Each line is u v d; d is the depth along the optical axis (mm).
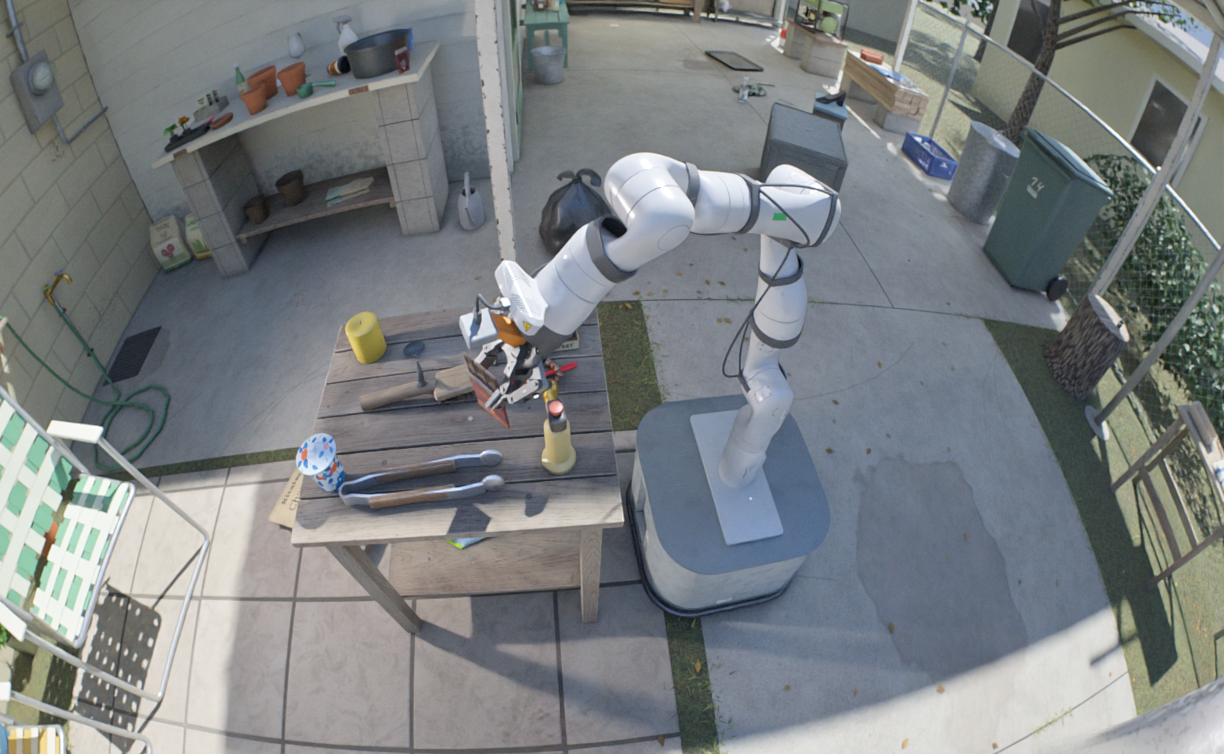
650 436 1323
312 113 2010
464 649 1346
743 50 4224
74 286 1585
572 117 2973
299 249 2268
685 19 4921
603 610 1411
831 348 1927
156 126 1707
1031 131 1737
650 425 1340
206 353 1915
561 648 1356
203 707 1193
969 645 1329
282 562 1446
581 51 3880
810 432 1717
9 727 699
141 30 1217
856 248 2314
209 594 1374
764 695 1290
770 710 1270
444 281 2078
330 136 2149
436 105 2147
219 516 1515
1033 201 1933
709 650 1355
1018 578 1434
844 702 1270
